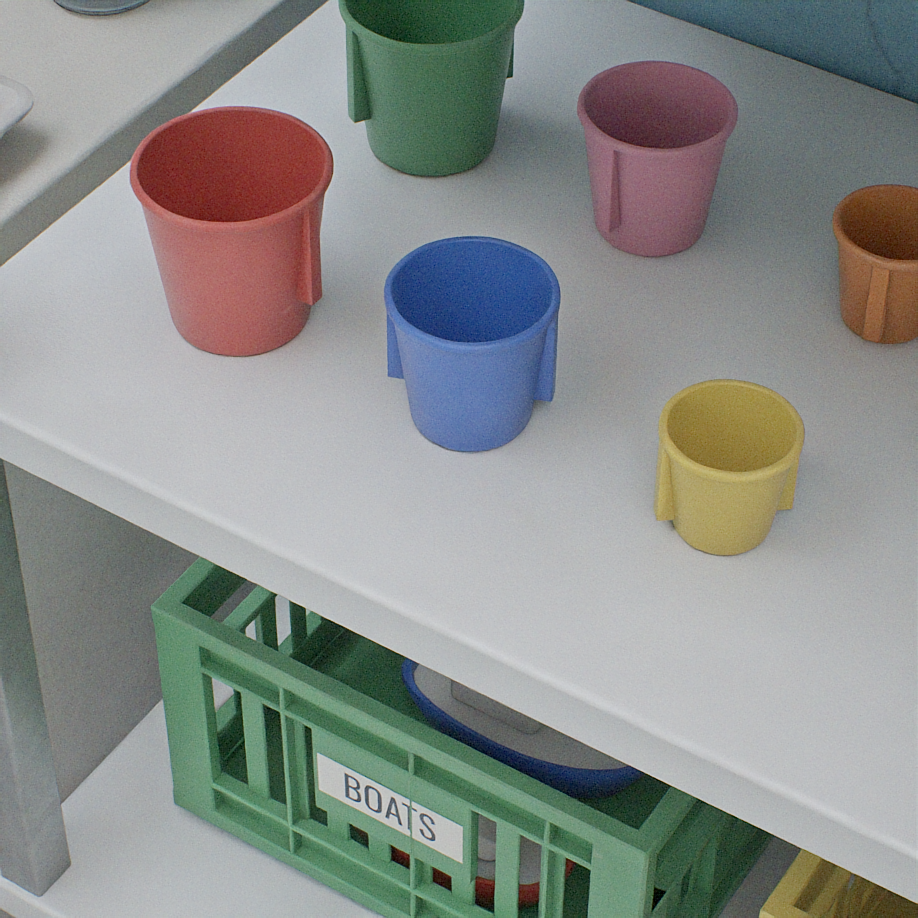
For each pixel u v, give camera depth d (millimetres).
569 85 1271
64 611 1478
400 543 1030
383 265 1163
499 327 1087
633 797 1402
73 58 1358
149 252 1169
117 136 1314
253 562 1042
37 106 1325
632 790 1406
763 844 1372
